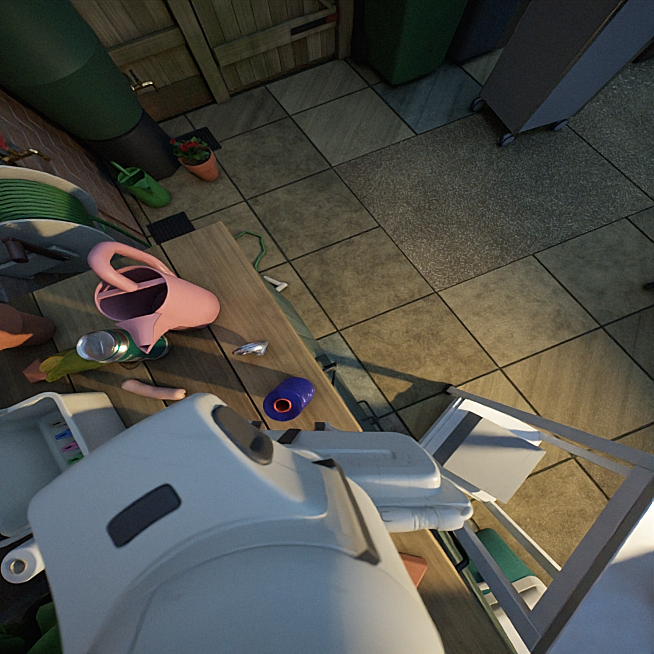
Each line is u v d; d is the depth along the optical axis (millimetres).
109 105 1157
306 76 1724
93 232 620
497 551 1021
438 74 1671
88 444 364
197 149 1470
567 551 1112
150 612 52
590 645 361
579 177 1471
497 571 494
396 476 139
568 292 1346
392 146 1576
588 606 370
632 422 1202
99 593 67
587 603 371
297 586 53
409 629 54
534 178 1484
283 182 1563
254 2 1323
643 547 381
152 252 508
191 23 1301
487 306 1347
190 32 1331
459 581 374
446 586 373
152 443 82
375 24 1449
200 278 492
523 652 787
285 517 71
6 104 1093
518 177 1491
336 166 1567
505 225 1434
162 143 1466
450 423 1039
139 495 75
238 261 495
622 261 1360
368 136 1601
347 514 80
